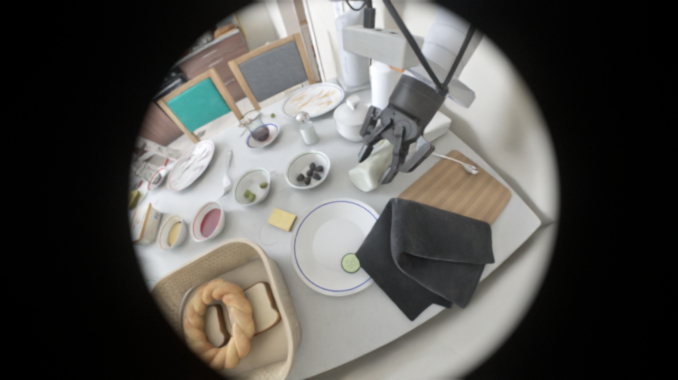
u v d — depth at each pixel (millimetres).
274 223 318
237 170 418
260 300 243
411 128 231
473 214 271
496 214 263
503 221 257
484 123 314
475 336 138
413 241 221
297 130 453
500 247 239
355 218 299
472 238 224
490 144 324
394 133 253
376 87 363
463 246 218
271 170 396
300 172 370
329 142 409
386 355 208
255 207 352
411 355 175
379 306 233
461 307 204
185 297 264
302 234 294
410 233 226
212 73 681
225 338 217
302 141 427
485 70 250
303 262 270
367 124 288
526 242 270
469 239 223
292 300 252
